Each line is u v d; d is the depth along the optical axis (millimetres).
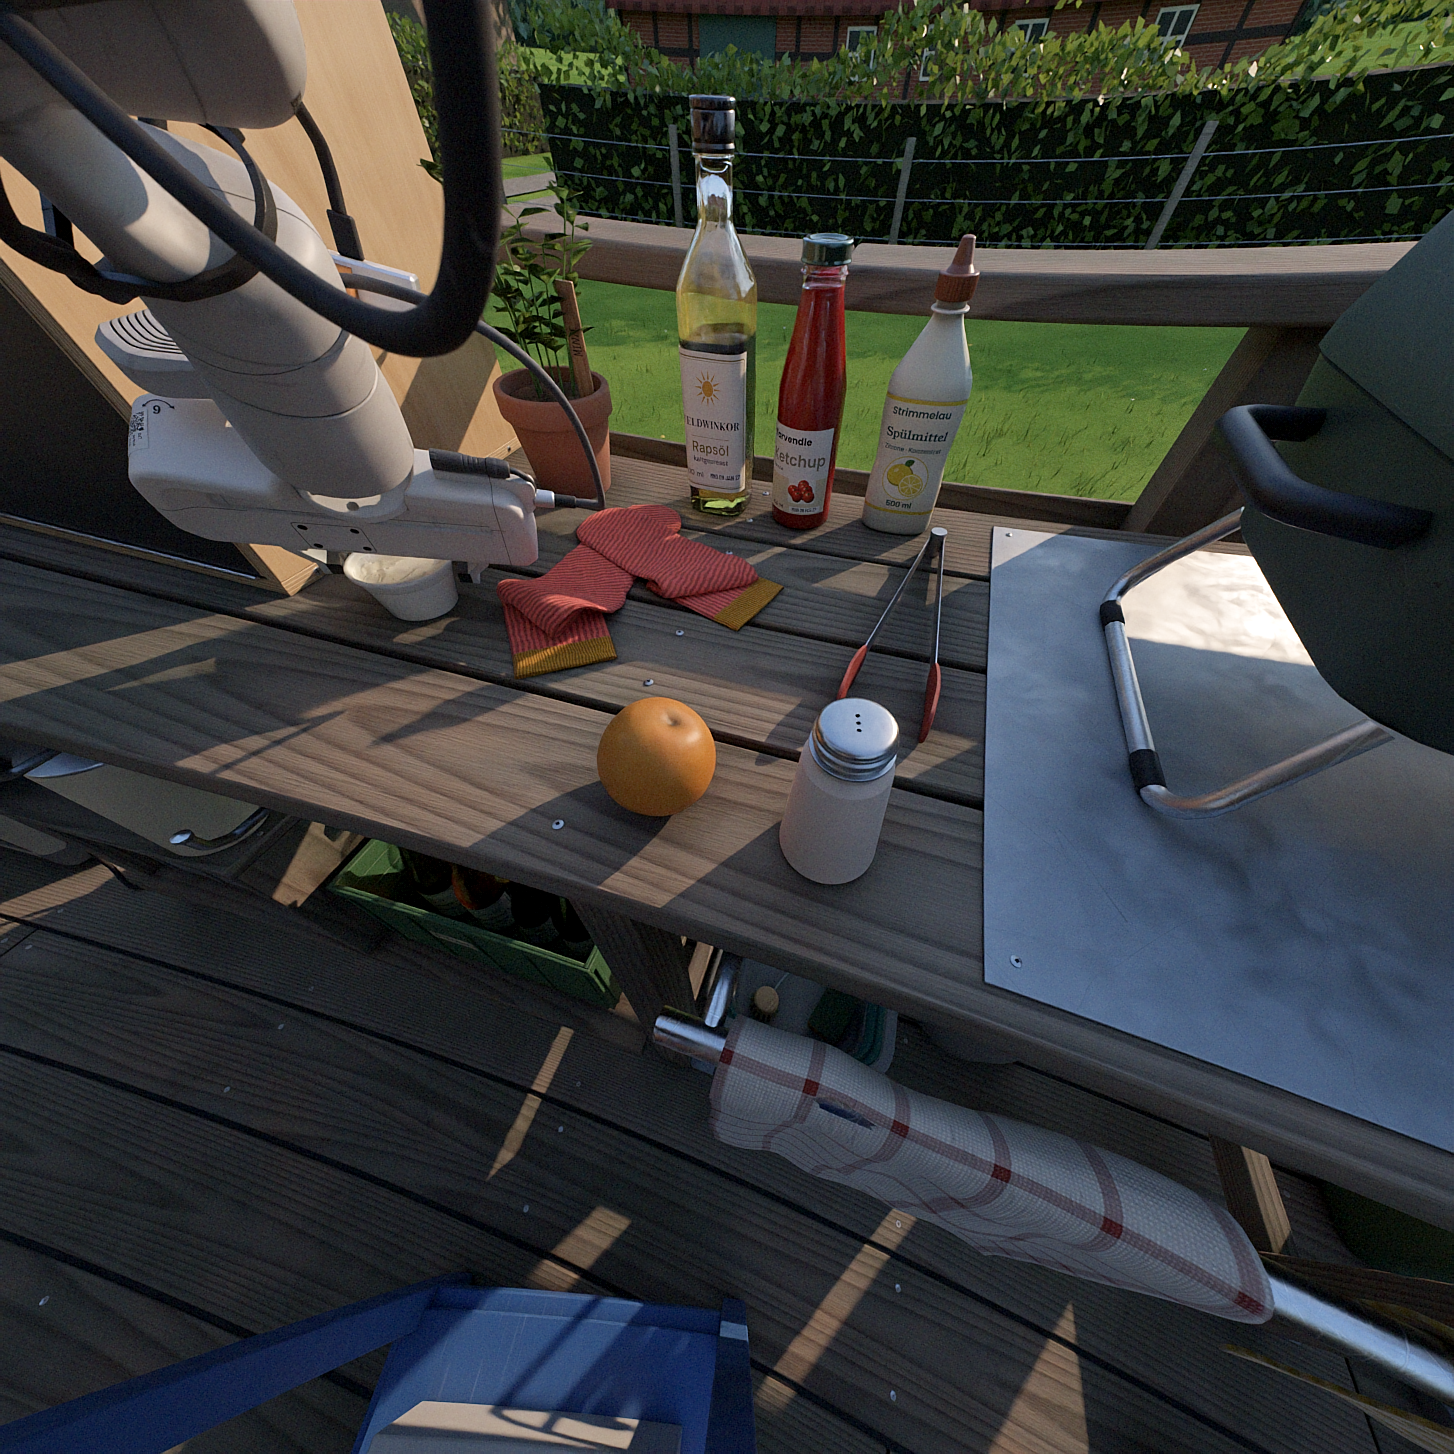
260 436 273
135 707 371
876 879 298
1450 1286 566
